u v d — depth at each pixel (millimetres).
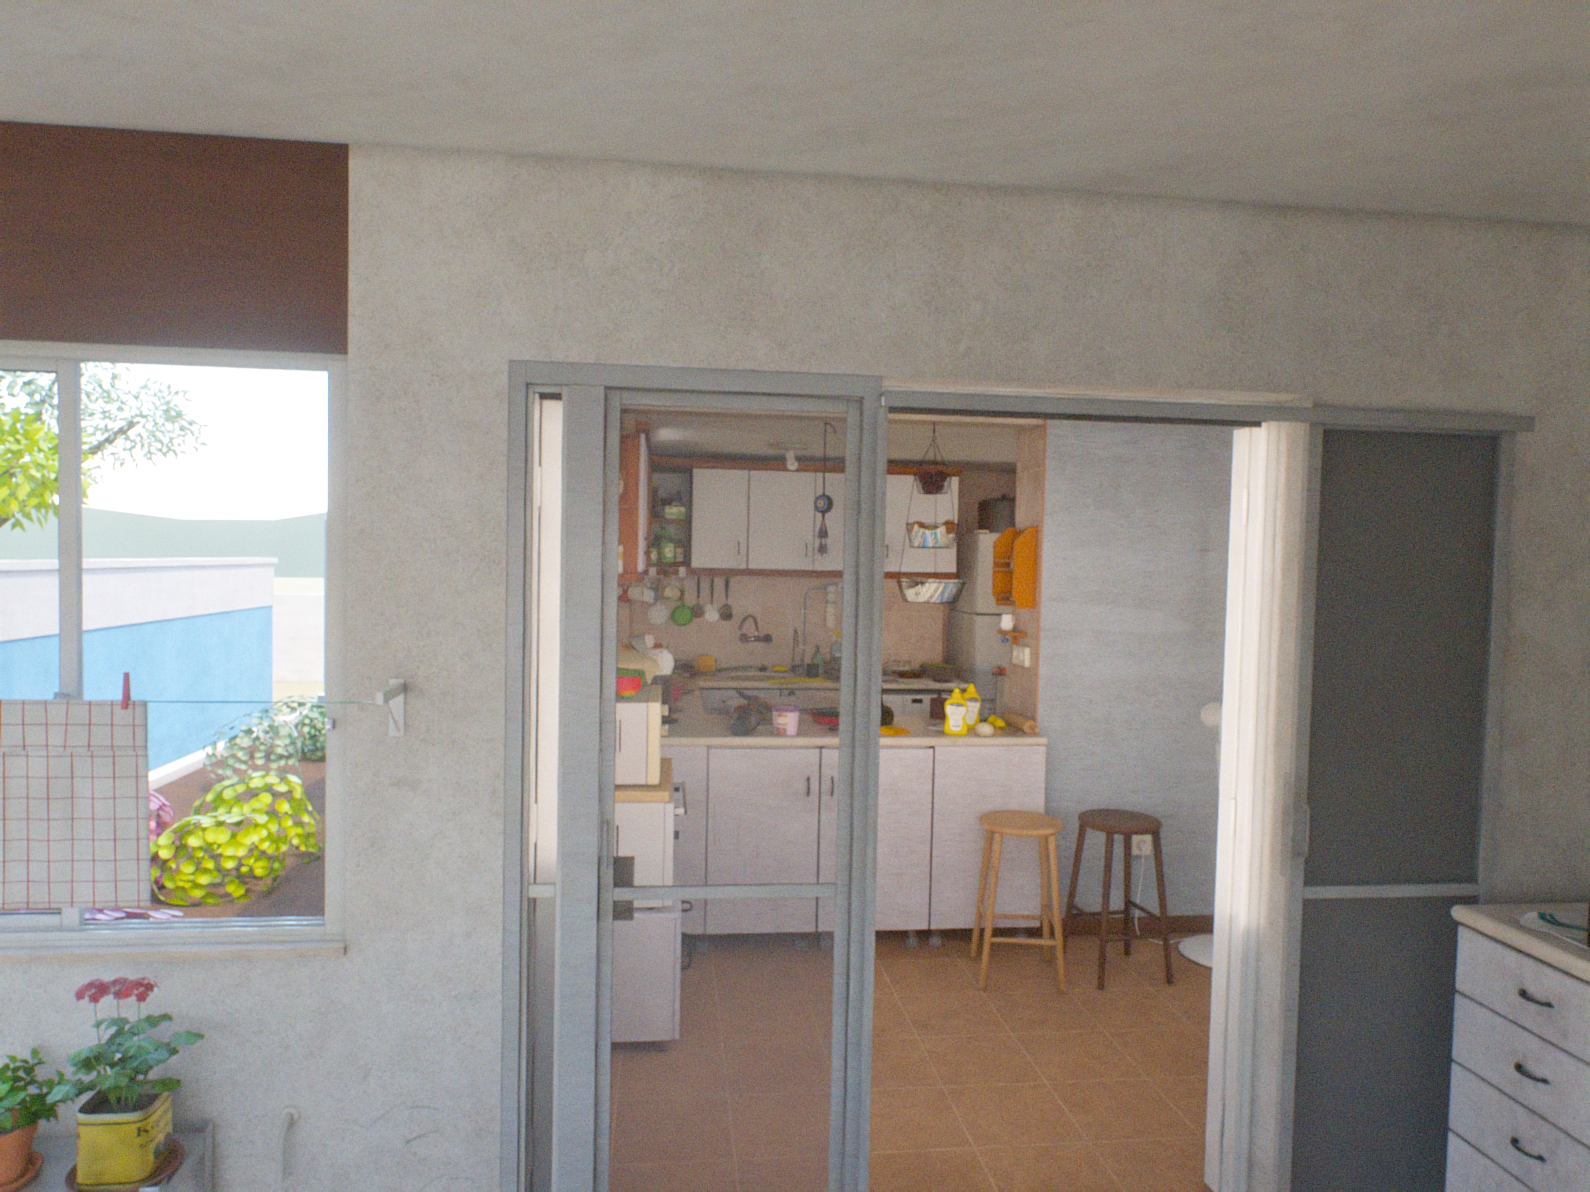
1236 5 1516
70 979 2117
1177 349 2340
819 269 2236
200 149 2077
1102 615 4513
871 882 2243
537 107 1918
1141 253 2320
